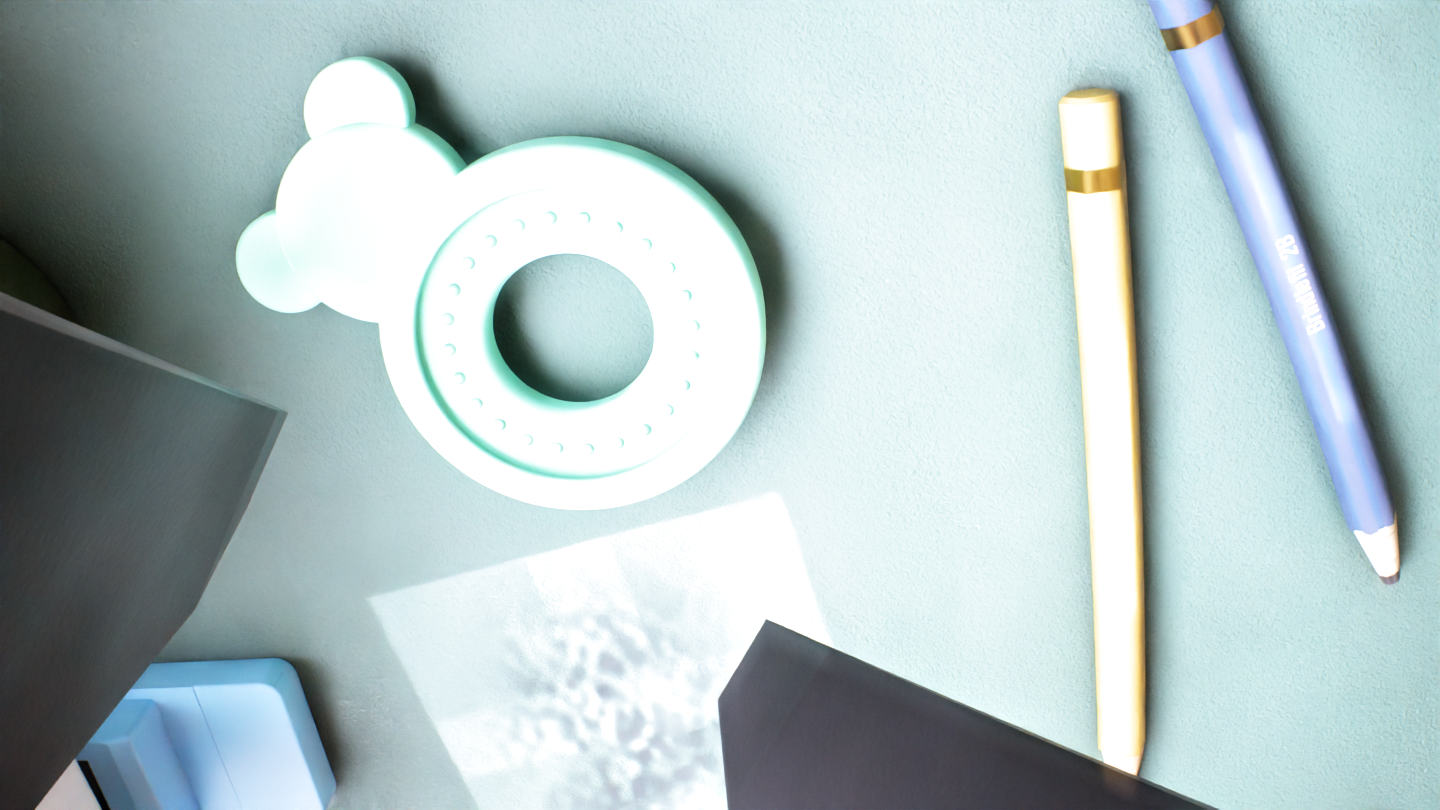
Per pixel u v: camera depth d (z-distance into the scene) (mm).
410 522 238
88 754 234
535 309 219
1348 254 211
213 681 246
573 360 223
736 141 206
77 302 219
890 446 229
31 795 64
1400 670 250
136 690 245
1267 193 198
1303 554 238
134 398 53
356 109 195
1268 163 196
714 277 204
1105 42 197
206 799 258
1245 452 229
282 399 227
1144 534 236
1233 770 262
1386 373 221
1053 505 234
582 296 218
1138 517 227
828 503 235
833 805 90
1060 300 217
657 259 205
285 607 247
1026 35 197
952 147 205
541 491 221
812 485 233
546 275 216
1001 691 253
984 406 225
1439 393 223
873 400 225
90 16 197
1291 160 204
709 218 200
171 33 198
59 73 201
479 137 206
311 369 225
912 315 218
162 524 68
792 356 222
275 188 210
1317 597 242
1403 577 240
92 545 56
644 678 253
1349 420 216
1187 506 234
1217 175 206
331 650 252
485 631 249
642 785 265
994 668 250
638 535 238
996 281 215
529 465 221
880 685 91
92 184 210
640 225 202
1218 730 257
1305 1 193
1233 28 195
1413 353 219
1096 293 206
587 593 244
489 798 268
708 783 265
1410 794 266
